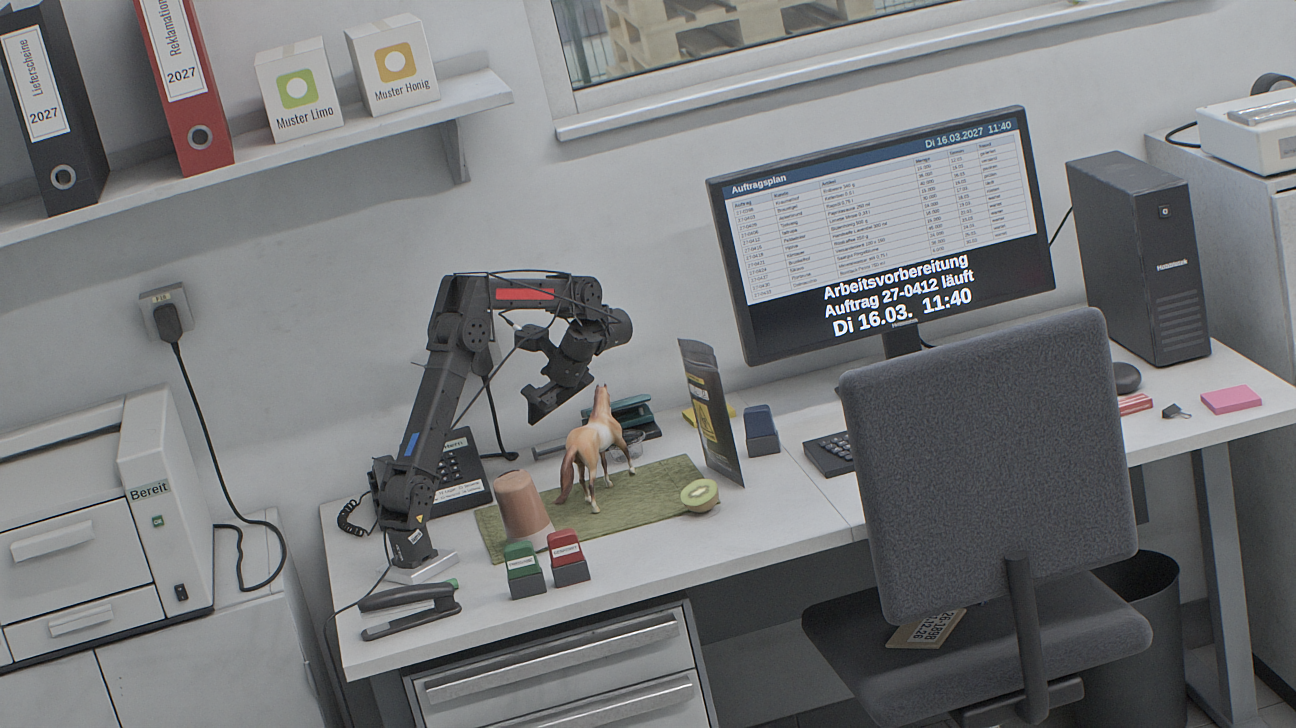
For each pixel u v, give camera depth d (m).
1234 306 3.555
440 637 3.108
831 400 3.644
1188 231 3.334
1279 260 3.323
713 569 3.121
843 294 3.506
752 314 3.497
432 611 3.182
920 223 3.476
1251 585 3.863
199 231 3.549
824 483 3.305
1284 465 3.545
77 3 3.363
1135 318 3.456
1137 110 3.703
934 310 3.540
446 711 3.190
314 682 3.423
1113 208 3.398
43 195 3.194
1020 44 3.626
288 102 3.271
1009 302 3.815
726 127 3.613
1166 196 3.305
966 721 3.259
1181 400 3.286
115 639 3.344
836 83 3.609
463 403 3.741
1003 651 3.270
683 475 3.466
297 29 3.438
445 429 3.325
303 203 3.557
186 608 3.342
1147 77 3.681
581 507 3.440
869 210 3.455
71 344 3.591
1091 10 3.588
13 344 3.574
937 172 3.445
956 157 3.440
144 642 3.359
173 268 3.567
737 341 3.770
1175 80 3.690
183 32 3.128
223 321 3.617
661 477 3.481
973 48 3.617
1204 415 3.209
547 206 3.623
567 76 3.626
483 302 3.311
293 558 3.806
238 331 3.628
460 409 3.744
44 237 3.510
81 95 3.323
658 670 3.215
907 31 3.678
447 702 3.184
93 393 3.631
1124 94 3.688
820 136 3.643
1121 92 3.686
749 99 3.599
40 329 3.572
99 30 3.387
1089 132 3.708
